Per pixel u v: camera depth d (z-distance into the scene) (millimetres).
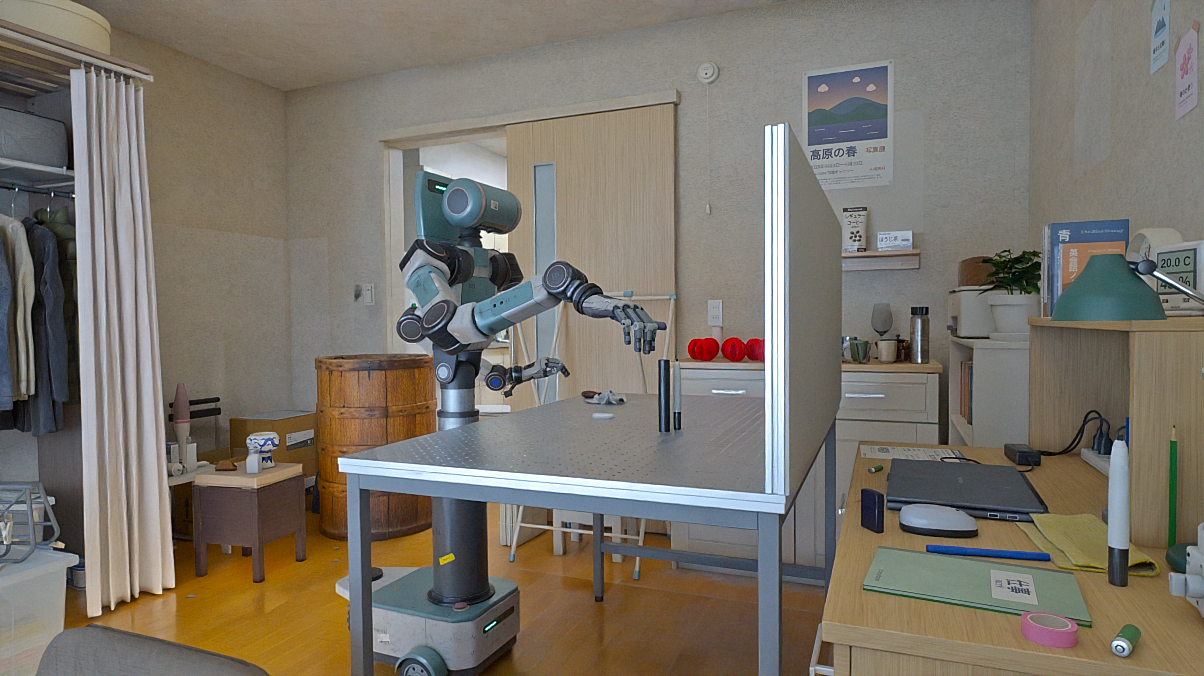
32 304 2451
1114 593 761
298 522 2967
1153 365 900
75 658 1120
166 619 2418
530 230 3501
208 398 3554
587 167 3371
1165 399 896
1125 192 1627
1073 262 1408
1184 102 1305
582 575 2793
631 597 2568
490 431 1669
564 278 1370
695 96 3207
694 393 2774
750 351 2828
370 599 1394
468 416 1991
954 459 1474
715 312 3199
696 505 1093
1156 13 1442
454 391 1988
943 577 794
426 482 1301
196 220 3616
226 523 2779
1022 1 2705
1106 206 1767
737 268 3160
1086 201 1943
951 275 2832
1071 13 2106
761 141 3101
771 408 1044
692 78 3209
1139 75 1540
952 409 2303
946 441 2860
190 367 3588
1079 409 1520
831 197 2997
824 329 1610
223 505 2780
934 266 2854
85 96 2412
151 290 2624
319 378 3340
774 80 3070
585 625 2337
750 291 3142
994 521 1031
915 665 673
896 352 2581
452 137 3711
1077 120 2037
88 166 2461
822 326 1560
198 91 3624
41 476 2924
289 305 4183
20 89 2800
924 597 750
